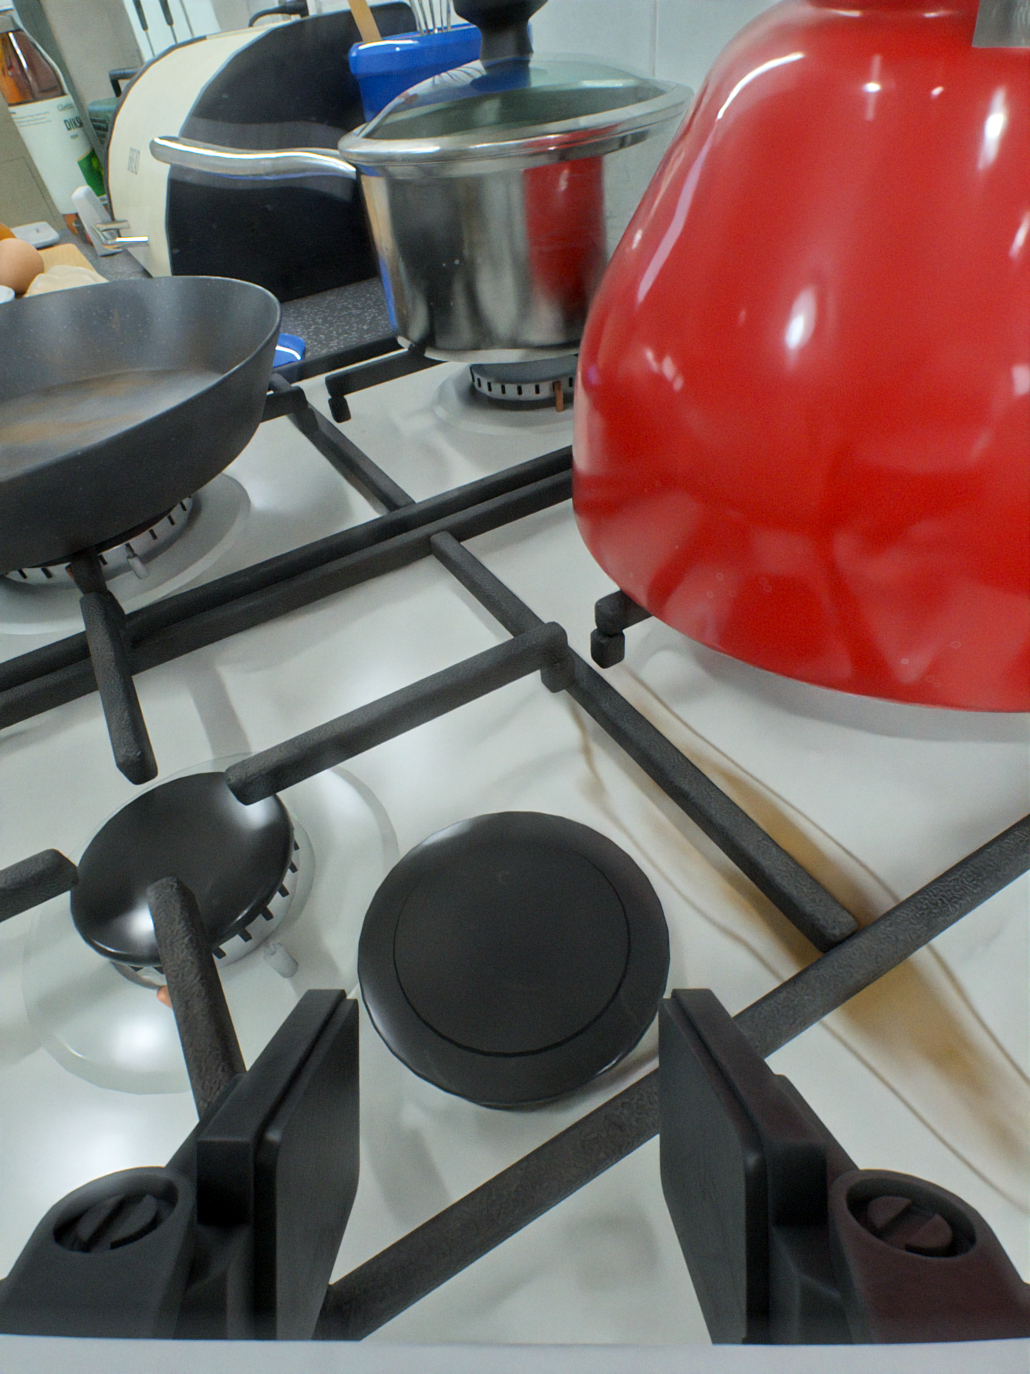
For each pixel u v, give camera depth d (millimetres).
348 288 618
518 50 289
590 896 173
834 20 121
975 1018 150
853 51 116
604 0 453
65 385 371
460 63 429
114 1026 169
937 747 200
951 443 120
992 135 106
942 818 185
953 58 106
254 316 323
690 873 183
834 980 143
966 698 150
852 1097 143
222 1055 125
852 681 157
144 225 641
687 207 145
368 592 286
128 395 348
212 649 272
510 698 235
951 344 115
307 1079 77
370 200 308
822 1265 58
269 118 527
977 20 102
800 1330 57
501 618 244
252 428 289
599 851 183
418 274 312
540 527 304
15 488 210
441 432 380
